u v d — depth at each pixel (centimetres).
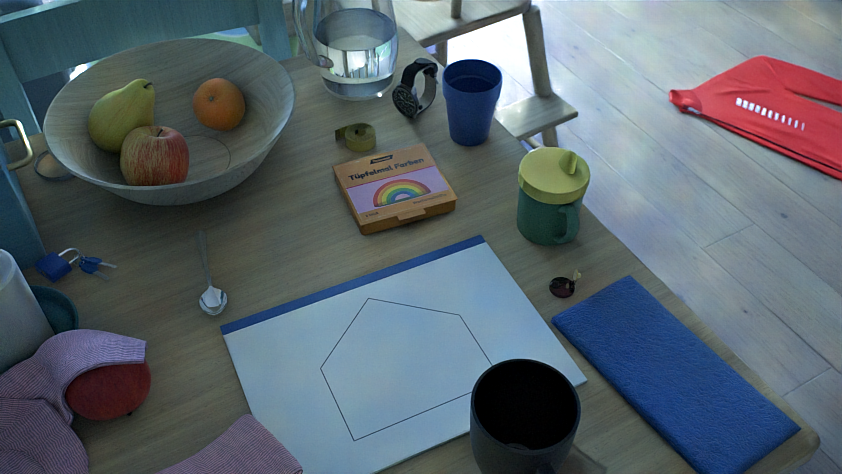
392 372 75.2
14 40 102.2
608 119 224.0
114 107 89.0
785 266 185.3
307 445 69.9
